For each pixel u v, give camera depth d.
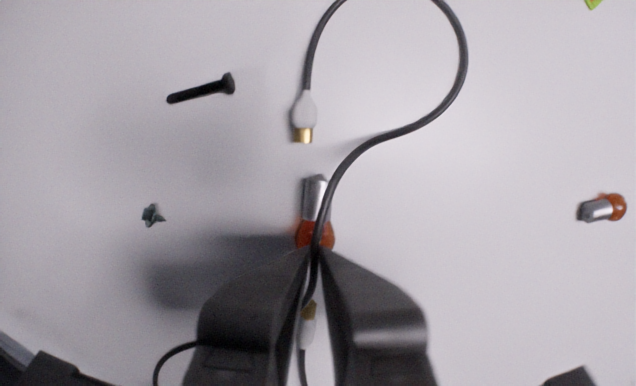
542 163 0.166
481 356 0.186
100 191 0.165
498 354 0.186
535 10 0.153
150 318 0.177
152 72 0.156
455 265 0.174
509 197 0.169
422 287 0.176
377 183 0.167
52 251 0.171
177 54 0.155
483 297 0.178
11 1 0.142
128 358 0.183
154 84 0.157
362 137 0.163
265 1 0.152
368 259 0.173
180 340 0.180
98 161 0.162
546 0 0.151
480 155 0.165
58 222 0.168
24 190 0.164
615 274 0.181
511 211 0.170
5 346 0.180
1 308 0.179
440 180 0.167
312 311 0.164
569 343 0.189
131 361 0.183
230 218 0.168
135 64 0.155
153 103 0.159
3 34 0.146
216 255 0.171
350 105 0.161
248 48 0.156
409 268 0.174
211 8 0.152
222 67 0.157
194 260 0.171
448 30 0.155
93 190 0.165
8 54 0.149
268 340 0.063
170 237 0.169
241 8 0.152
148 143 0.162
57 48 0.151
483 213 0.170
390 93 0.160
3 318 0.181
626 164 0.168
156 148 0.162
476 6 0.153
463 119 0.162
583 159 0.167
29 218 0.167
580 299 0.182
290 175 0.165
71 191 0.165
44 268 0.173
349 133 0.163
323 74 0.158
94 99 0.157
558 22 0.154
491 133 0.164
